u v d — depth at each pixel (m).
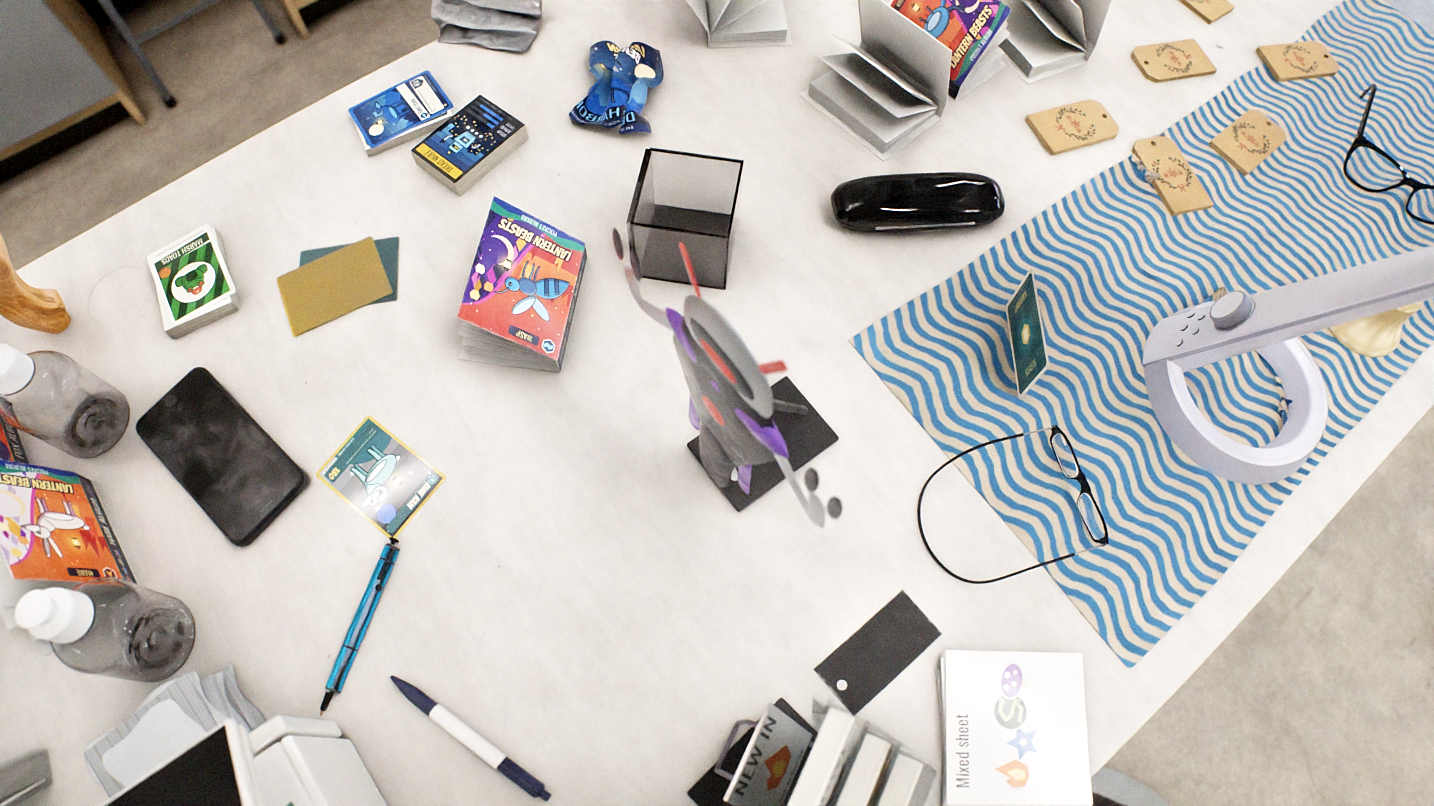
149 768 0.484
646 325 0.666
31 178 1.820
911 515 0.609
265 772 0.435
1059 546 0.601
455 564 0.585
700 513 0.606
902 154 0.745
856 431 0.634
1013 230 0.715
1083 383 0.655
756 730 0.468
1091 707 0.555
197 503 0.588
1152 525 0.608
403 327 0.660
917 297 0.683
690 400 0.550
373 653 0.558
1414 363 0.675
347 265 0.681
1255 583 0.592
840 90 0.754
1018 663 0.559
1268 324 0.556
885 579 0.589
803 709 0.552
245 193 0.713
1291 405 0.647
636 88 0.742
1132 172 0.746
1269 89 0.804
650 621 0.574
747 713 0.550
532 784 0.518
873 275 0.691
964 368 0.657
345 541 0.589
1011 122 0.767
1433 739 1.385
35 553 0.495
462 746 0.536
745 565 0.591
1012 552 0.599
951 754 0.534
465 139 0.716
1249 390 0.657
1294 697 1.413
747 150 0.741
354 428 0.624
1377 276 0.491
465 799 0.522
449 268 0.684
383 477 0.609
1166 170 0.743
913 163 0.741
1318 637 1.459
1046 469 0.625
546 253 0.644
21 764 0.516
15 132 1.686
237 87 1.941
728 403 0.456
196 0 2.073
